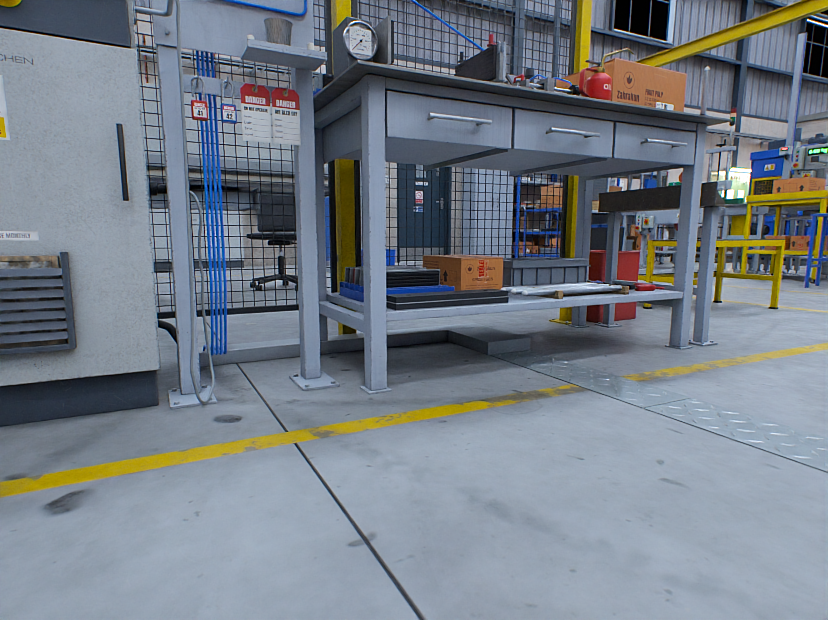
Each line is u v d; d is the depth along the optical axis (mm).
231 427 1209
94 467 1004
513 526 800
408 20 8538
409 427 1208
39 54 1134
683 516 833
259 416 1282
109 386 1308
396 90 1397
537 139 1619
